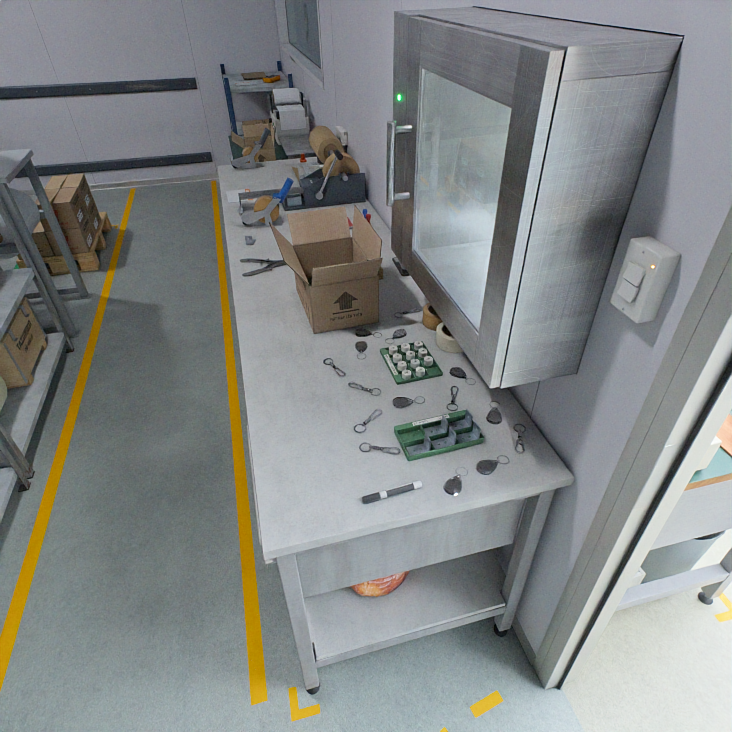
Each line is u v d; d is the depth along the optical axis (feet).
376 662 5.246
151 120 15.762
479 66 2.843
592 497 3.653
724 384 2.592
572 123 2.454
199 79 15.448
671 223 2.574
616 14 2.698
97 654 5.377
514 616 5.432
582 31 2.637
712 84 2.250
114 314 10.605
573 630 4.263
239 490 6.979
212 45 15.038
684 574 5.247
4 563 6.221
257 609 5.693
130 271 12.094
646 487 3.106
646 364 2.906
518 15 3.417
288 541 3.391
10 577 6.077
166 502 6.855
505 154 2.731
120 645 5.439
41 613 5.732
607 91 2.406
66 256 10.560
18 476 7.031
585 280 3.074
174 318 10.446
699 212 2.411
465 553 4.446
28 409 7.781
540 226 2.758
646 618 5.555
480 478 3.772
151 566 6.133
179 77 15.293
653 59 2.374
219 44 15.066
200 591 5.874
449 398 4.469
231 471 7.248
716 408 2.702
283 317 5.554
